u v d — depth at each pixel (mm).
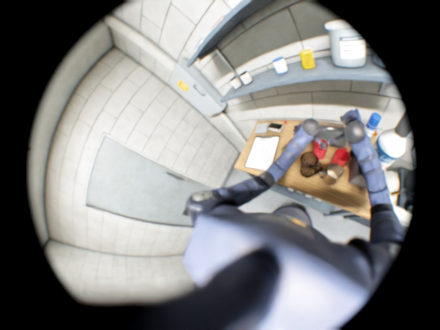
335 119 367
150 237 1251
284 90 453
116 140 729
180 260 1618
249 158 779
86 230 549
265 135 764
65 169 351
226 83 628
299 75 217
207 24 212
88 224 579
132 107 731
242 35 241
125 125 748
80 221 497
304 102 438
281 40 194
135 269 874
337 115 336
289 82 256
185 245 1804
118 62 404
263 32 192
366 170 128
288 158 347
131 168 921
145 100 792
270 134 733
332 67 124
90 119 461
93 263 450
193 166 1467
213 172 1747
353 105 213
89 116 442
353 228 464
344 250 55
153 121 938
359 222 406
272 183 409
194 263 136
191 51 411
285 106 563
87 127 461
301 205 1003
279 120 720
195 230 170
